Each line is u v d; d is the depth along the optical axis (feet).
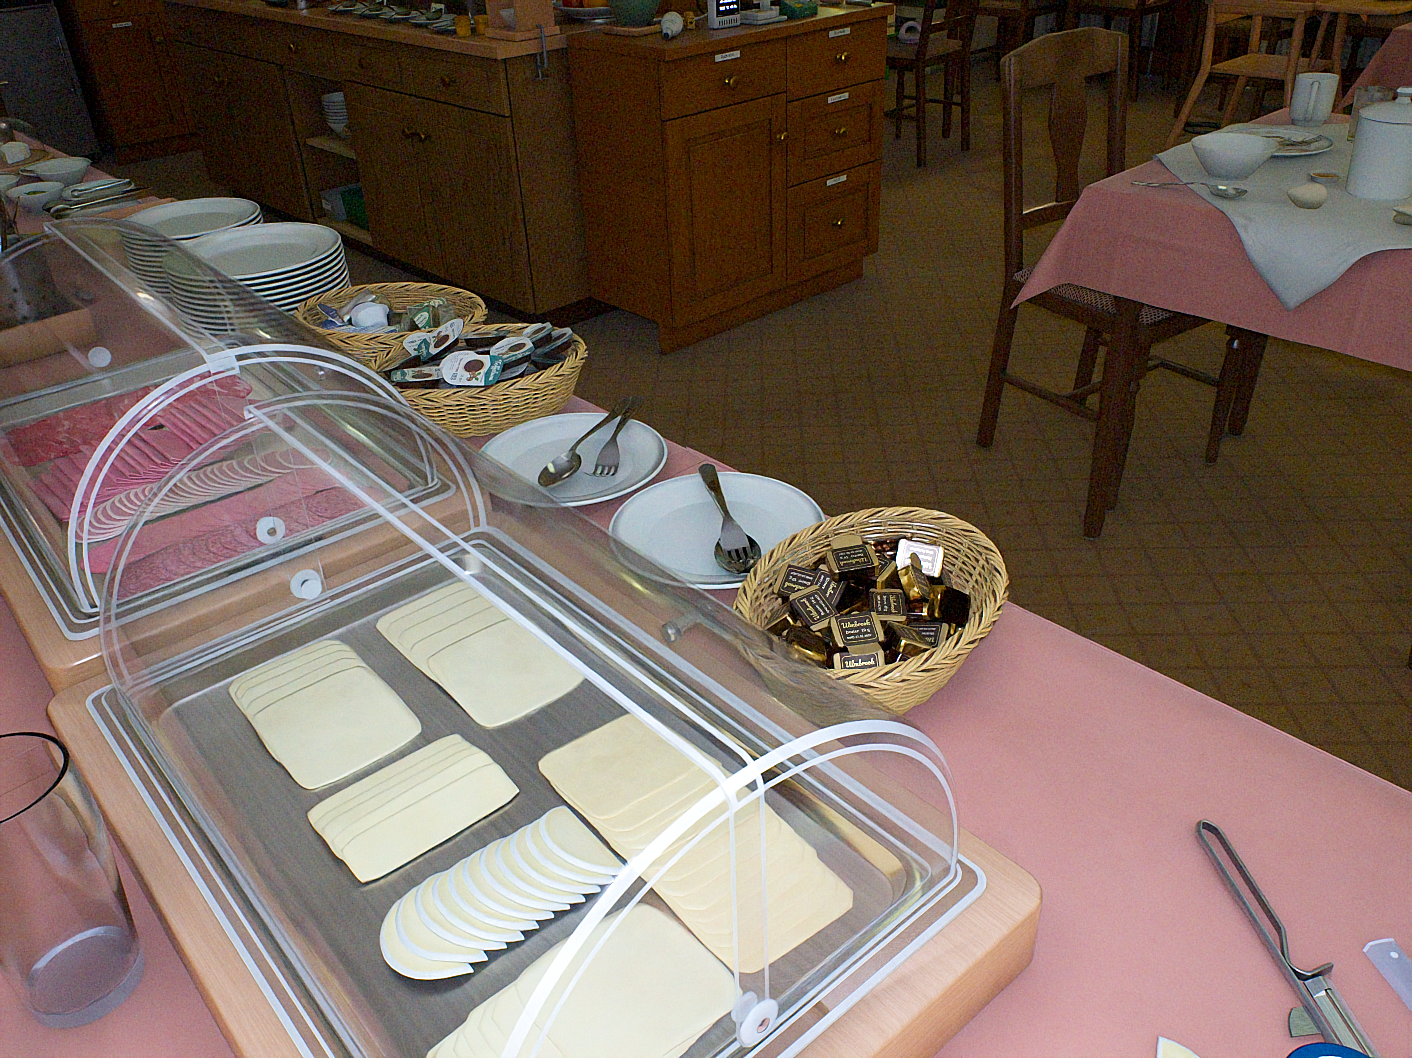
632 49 9.783
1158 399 9.869
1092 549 7.937
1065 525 8.215
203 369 3.024
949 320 11.598
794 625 2.814
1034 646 3.121
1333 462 8.815
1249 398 9.041
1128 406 7.875
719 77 10.067
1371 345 5.925
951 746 2.803
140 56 18.297
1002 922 2.132
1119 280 6.843
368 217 13.235
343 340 4.673
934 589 2.977
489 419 4.272
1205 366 10.397
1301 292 5.989
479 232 11.507
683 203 10.317
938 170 16.425
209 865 2.301
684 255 10.556
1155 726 2.831
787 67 10.574
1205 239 6.382
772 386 10.439
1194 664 6.838
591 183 10.944
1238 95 13.895
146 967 2.353
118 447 2.951
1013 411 9.795
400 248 12.941
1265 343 8.792
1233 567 7.678
